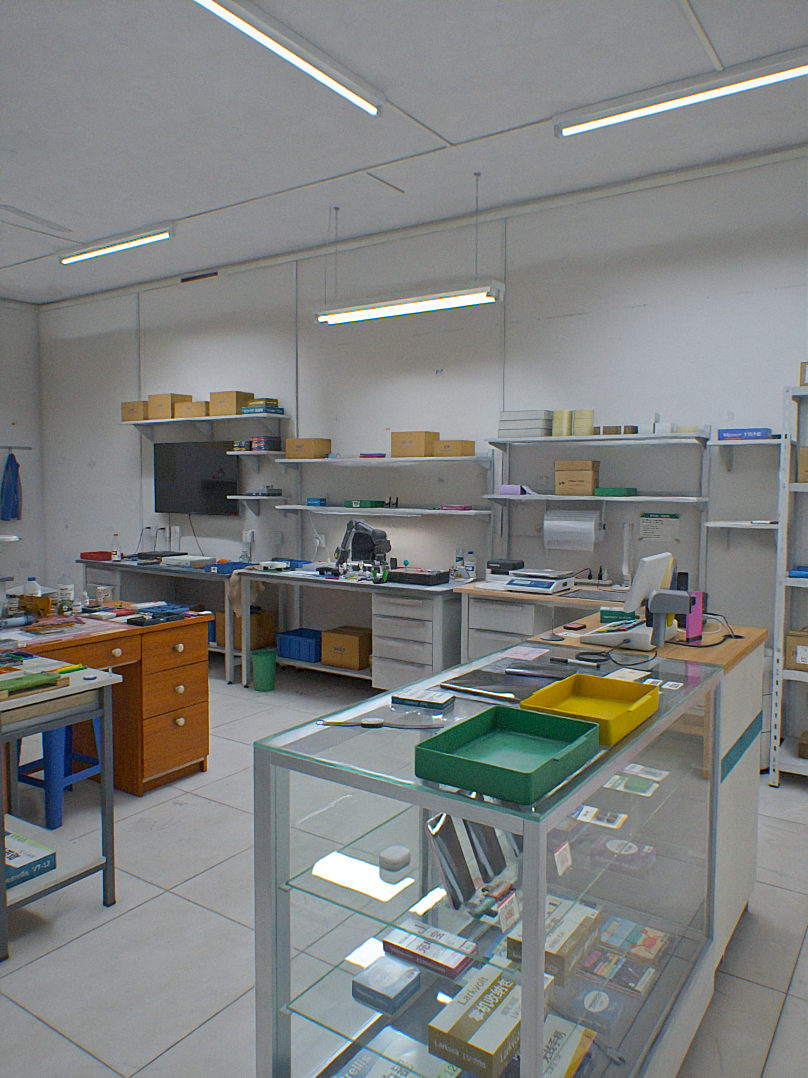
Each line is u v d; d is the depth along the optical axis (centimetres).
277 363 575.3
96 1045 193.2
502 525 478.7
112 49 298.7
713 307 404.5
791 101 337.0
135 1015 204.0
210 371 615.2
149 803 337.2
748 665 230.3
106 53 301.5
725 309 401.3
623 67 310.0
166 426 647.6
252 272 584.8
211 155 396.1
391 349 518.1
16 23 281.9
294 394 565.7
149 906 256.0
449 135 371.8
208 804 336.5
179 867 281.8
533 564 468.5
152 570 565.6
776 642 354.3
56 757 313.5
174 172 418.3
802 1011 206.8
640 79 319.2
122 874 276.6
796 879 275.4
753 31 284.7
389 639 455.8
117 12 275.0
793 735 393.0
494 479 480.2
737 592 404.8
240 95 334.0
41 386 745.2
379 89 328.3
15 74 317.6
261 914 140.7
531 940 110.5
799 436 384.8
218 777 366.9
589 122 357.7
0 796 224.2
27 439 737.9
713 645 222.1
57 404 732.1
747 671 229.4
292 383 568.1
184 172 418.3
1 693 223.3
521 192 445.0
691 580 417.5
